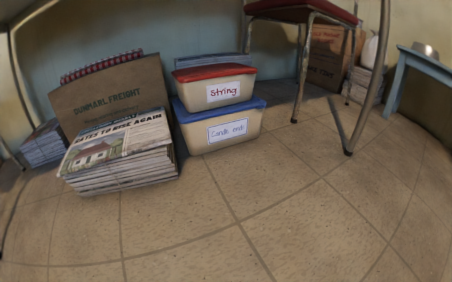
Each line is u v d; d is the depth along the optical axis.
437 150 0.371
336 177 0.346
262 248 0.232
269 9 0.474
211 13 0.680
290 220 0.271
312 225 0.256
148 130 0.340
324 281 0.168
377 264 0.159
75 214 0.254
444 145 0.391
